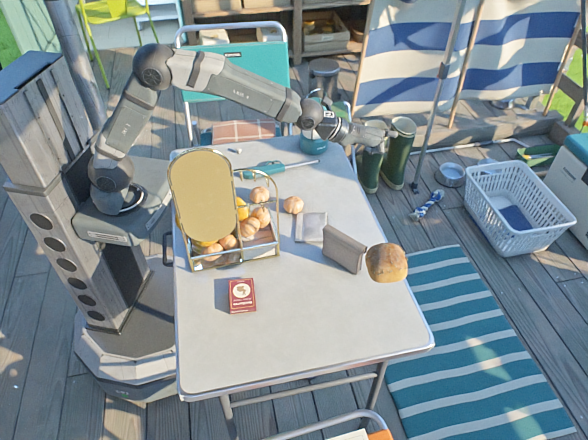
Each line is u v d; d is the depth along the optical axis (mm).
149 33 3895
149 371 1493
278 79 1953
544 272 2072
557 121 2799
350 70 3443
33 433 1559
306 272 1187
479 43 2388
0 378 1699
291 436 1129
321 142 1509
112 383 1505
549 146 2673
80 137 1192
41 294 1969
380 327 1071
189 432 1567
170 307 1626
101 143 1062
